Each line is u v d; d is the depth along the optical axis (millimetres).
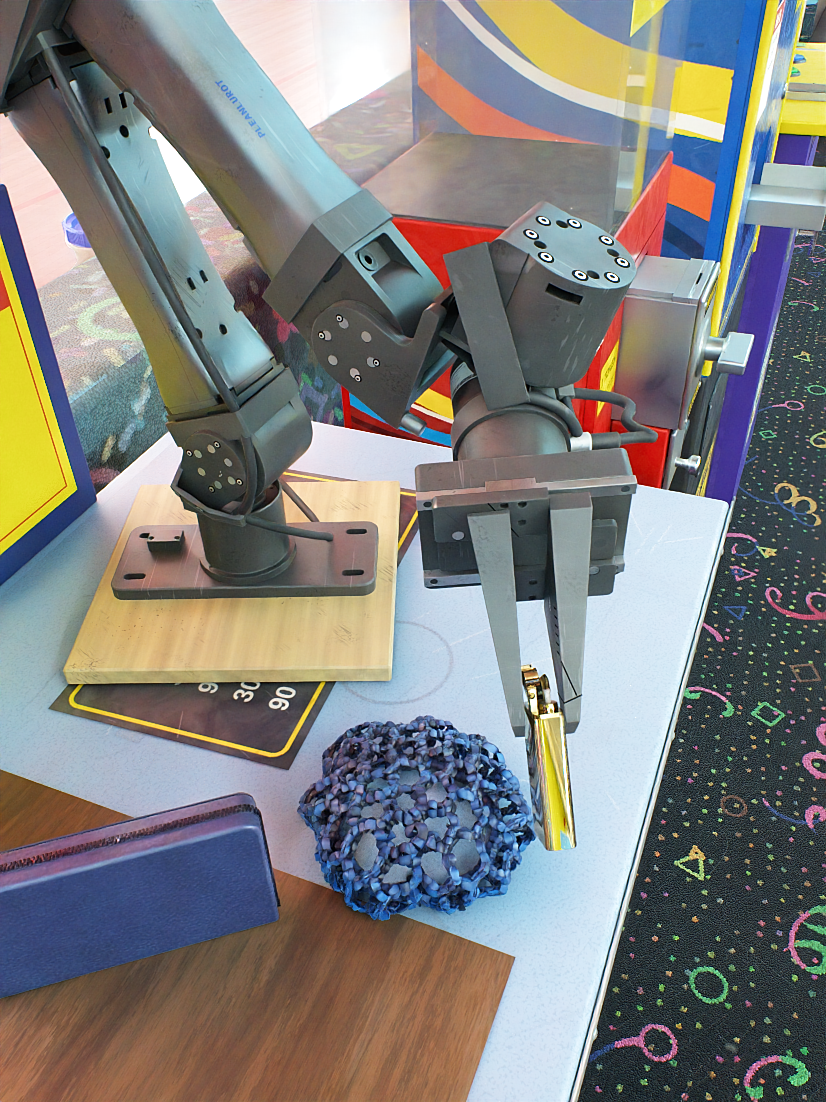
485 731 601
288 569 691
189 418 612
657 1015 1359
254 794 569
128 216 516
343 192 504
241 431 582
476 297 456
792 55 1442
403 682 636
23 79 517
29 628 689
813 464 2412
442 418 988
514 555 460
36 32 483
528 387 485
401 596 703
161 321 575
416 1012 464
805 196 1380
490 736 597
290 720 612
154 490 793
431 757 576
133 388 1033
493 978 476
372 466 838
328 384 1470
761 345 1762
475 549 430
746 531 2210
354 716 614
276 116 494
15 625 692
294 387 626
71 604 708
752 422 2137
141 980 482
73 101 496
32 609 705
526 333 459
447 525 438
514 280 450
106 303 1124
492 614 431
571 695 431
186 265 572
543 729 428
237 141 480
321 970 482
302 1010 467
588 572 429
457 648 659
